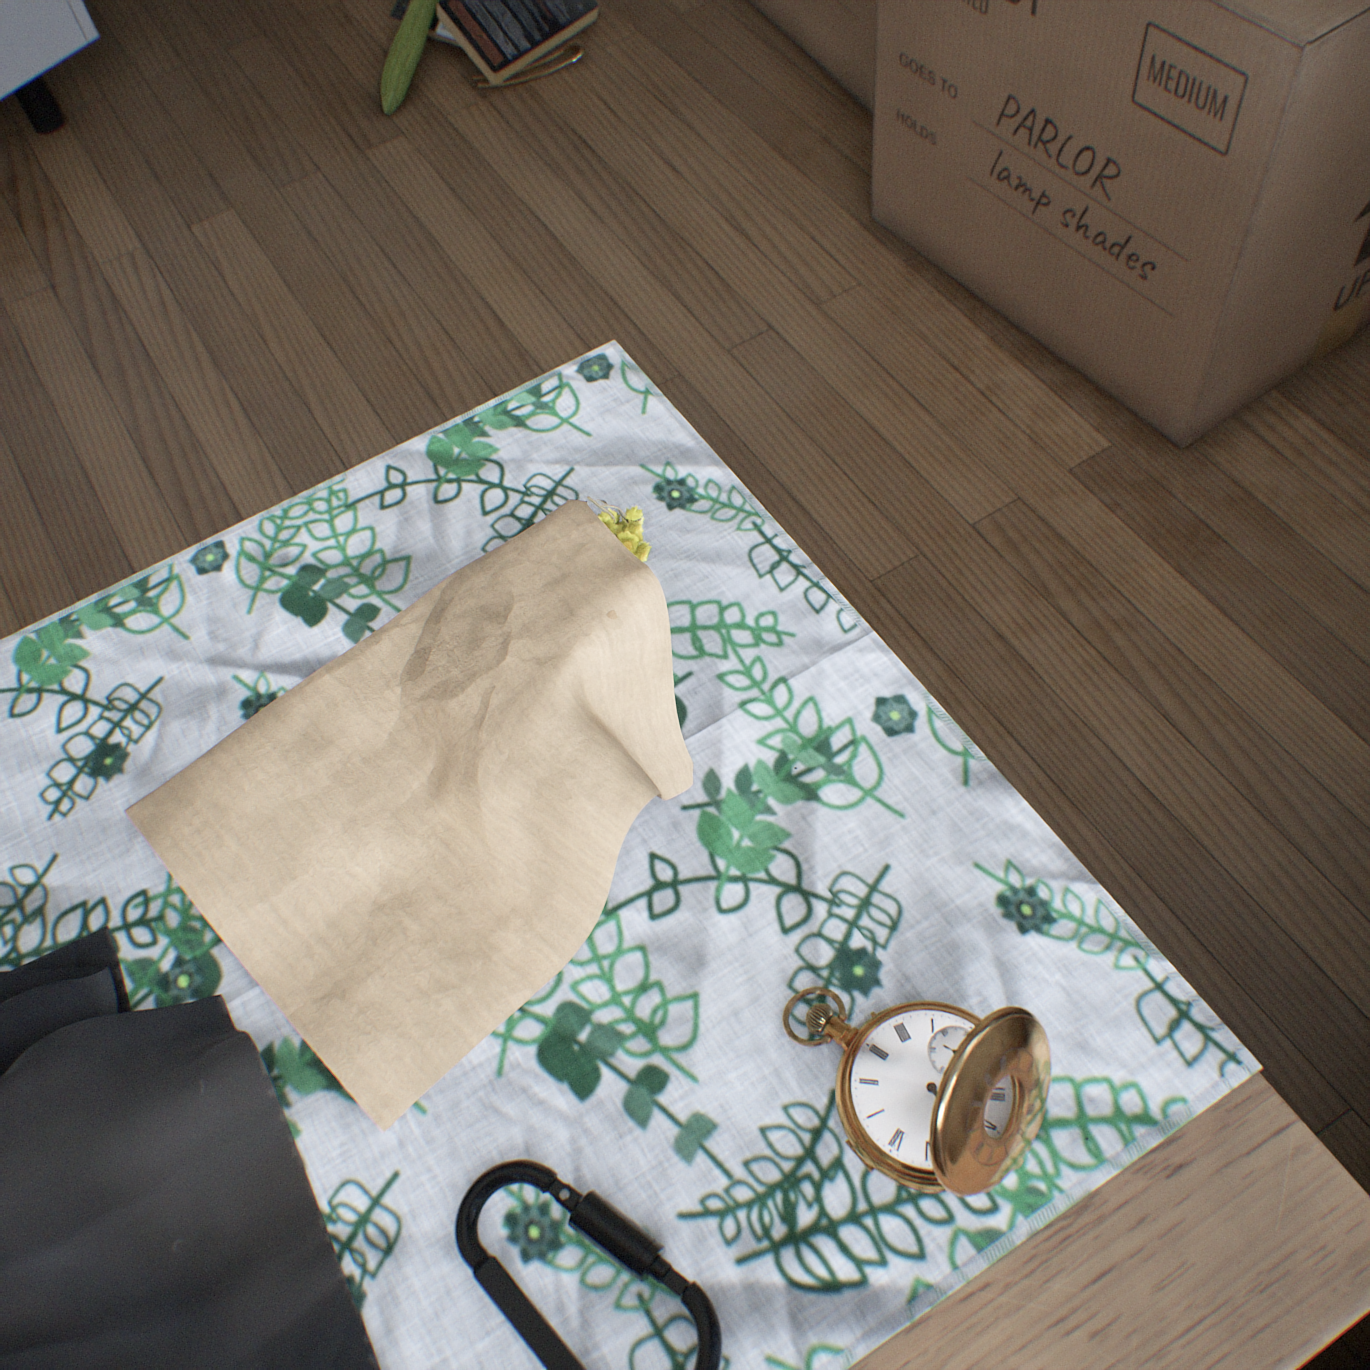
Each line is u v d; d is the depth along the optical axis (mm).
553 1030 375
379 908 398
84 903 410
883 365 1377
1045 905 383
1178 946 1013
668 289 1470
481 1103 366
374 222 1579
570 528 445
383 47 1782
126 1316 338
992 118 1250
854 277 1454
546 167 1609
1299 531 1216
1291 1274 327
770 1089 361
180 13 1874
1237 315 1158
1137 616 1181
